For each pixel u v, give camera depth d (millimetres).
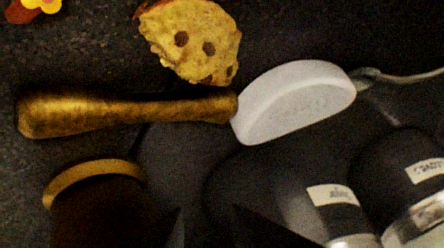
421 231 463
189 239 556
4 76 359
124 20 356
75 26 349
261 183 448
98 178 421
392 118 518
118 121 373
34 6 311
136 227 381
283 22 395
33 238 484
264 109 402
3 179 422
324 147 492
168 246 138
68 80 375
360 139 525
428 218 465
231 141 467
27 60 356
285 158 457
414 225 469
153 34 342
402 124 531
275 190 439
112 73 382
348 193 446
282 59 419
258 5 379
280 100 405
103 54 369
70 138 412
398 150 516
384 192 504
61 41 353
